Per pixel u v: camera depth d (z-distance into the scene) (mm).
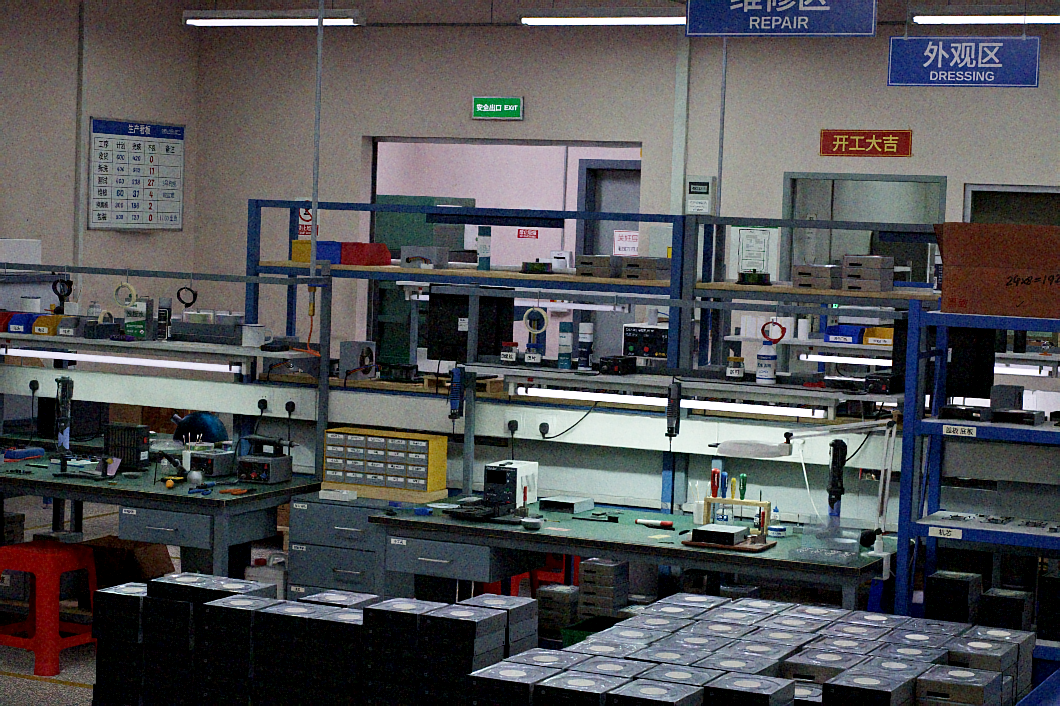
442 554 7575
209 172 14842
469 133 13980
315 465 8679
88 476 8369
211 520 7994
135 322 8833
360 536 8175
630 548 7255
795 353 10305
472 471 8321
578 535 7381
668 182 13409
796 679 4727
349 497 8234
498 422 8292
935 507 7539
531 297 7810
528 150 17269
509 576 7645
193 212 14898
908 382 7181
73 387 8902
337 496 8237
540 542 7425
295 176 14552
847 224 7782
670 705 4288
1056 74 12367
